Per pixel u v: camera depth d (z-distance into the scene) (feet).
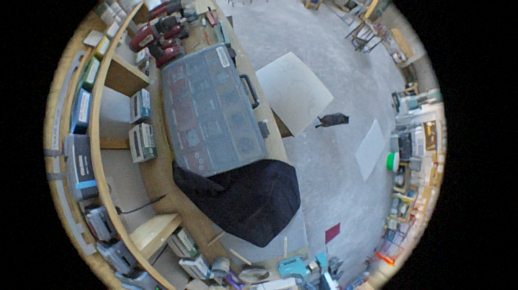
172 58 1.136
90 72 0.312
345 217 3.859
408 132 2.552
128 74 0.921
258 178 1.245
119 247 0.266
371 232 3.646
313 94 1.652
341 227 3.823
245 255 1.199
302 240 1.201
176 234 1.032
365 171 3.921
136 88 1.245
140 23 1.138
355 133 4.104
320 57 4.333
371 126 4.117
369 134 4.026
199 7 1.410
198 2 1.434
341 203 3.921
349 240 3.717
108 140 0.865
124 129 1.275
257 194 1.222
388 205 3.738
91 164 0.364
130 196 1.043
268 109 1.315
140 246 0.483
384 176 3.924
